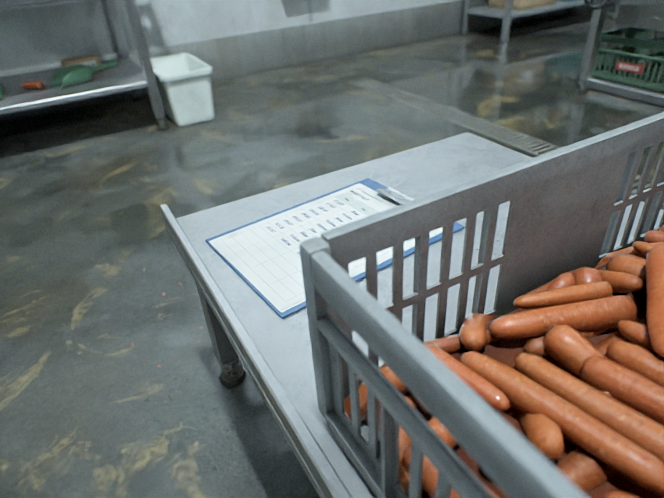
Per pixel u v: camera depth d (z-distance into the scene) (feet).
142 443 2.882
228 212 2.705
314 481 1.381
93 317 3.871
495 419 0.737
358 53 10.980
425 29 11.571
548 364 1.383
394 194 2.676
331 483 1.257
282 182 5.717
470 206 1.403
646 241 1.910
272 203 2.763
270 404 1.609
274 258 2.278
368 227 1.237
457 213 1.388
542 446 1.164
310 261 1.162
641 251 1.798
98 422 3.026
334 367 1.339
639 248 1.803
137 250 4.661
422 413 1.363
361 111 7.689
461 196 1.363
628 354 1.378
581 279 1.708
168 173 6.124
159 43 8.898
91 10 8.165
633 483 1.165
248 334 1.742
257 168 6.093
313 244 1.169
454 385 0.794
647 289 1.524
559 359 1.452
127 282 4.237
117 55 8.643
